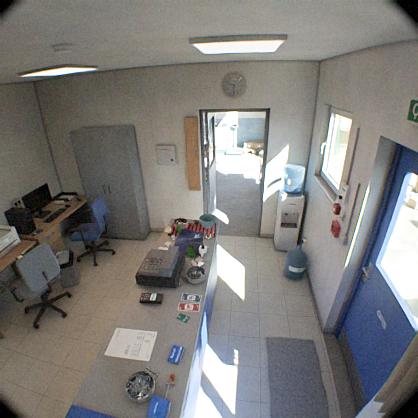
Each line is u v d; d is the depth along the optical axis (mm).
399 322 1448
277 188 3741
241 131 9425
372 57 1606
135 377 1302
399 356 1378
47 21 797
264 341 2485
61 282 3351
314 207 3129
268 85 3112
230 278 3346
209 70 3138
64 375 2164
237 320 2739
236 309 2878
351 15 871
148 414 1087
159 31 1212
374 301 1804
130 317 1709
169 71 3215
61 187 4366
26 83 3389
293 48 1927
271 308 2866
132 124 3632
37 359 2294
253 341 2493
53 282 2720
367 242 1952
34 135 3666
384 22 888
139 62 2674
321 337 2471
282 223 3729
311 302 2906
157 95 3385
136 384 1276
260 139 9451
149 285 1979
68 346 2457
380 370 1569
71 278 3236
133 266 3640
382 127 1534
